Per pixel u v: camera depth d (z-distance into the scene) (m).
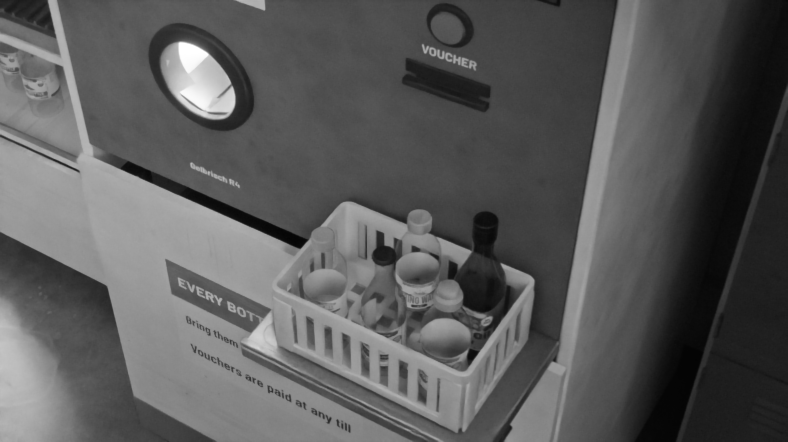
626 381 2.301
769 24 2.063
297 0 1.666
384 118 1.713
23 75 2.927
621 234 1.748
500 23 1.480
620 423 2.446
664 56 1.541
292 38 1.722
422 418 1.731
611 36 1.397
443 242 1.775
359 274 1.918
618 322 1.997
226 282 2.220
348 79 1.707
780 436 2.123
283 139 1.882
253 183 2.005
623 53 1.400
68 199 2.978
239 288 2.206
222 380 2.478
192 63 1.997
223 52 1.817
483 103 1.573
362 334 1.689
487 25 1.494
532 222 1.669
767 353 2.020
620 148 1.540
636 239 1.851
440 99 1.624
